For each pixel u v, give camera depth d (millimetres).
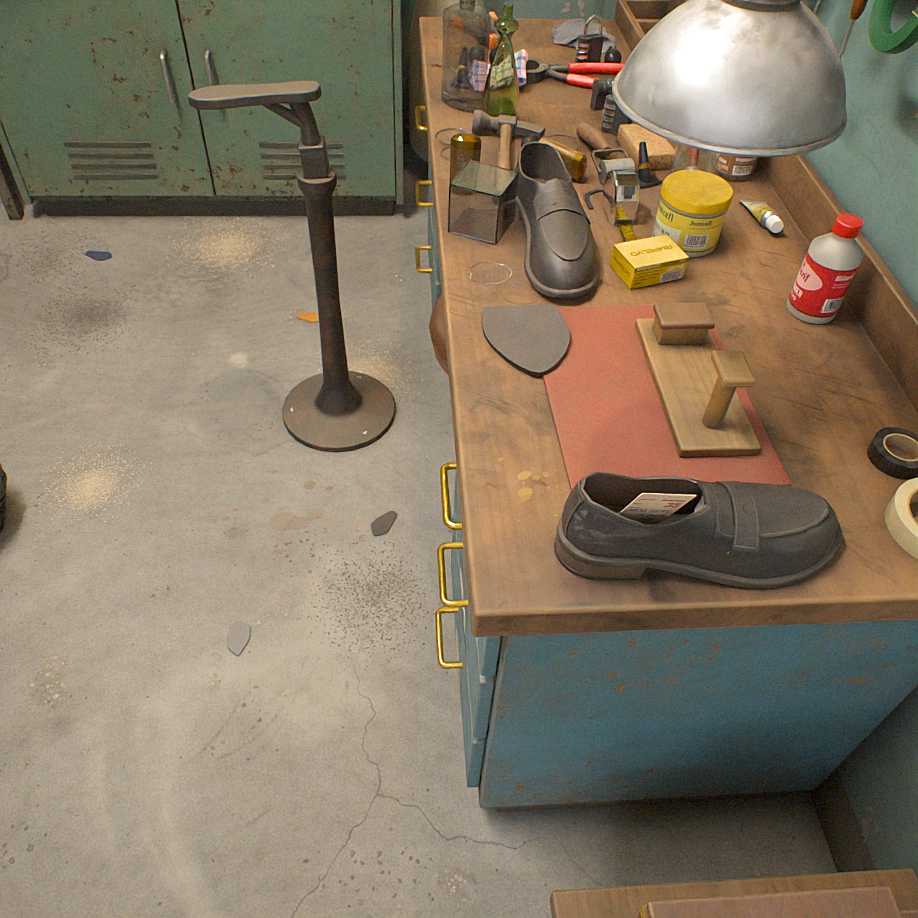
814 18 646
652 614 765
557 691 916
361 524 1588
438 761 1276
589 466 870
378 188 2247
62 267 2124
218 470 1669
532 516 826
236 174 2190
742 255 1166
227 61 1973
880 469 886
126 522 1570
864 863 1116
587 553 756
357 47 1969
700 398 929
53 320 1977
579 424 913
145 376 1853
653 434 907
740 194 1285
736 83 624
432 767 1269
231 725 1303
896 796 1039
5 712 1303
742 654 880
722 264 1149
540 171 1228
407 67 2480
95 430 1733
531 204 1141
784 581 772
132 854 1167
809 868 1189
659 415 928
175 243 2220
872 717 1029
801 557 763
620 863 1184
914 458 897
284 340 1958
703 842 1208
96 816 1201
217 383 1847
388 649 1405
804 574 776
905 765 1019
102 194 2207
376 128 2121
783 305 1088
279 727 1304
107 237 2228
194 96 1259
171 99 1994
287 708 1326
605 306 1065
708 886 946
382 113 2093
